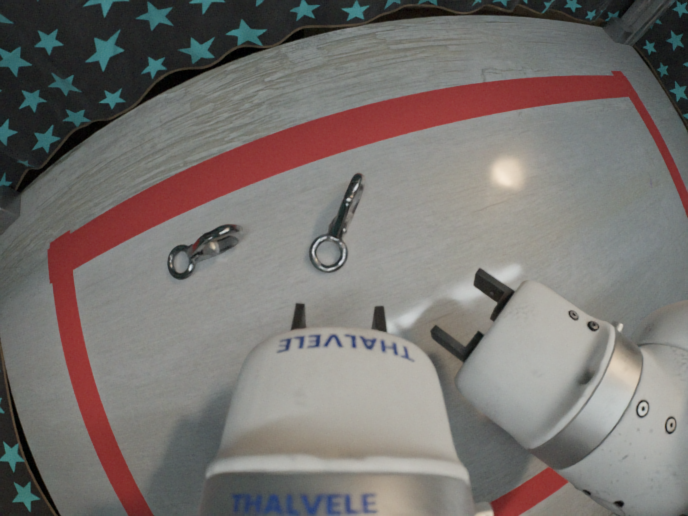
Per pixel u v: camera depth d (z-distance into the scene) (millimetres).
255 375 91
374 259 223
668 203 240
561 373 107
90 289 217
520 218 231
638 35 266
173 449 195
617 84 271
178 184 233
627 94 269
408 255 224
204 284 219
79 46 147
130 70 214
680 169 251
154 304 216
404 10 582
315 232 227
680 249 229
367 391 81
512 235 228
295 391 81
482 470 194
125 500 180
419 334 214
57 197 233
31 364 200
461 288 220
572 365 106
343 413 74
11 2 74
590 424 86
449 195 233
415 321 216
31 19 96
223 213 229
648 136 257
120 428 195
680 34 199
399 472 52
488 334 132
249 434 72
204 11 194
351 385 82
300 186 233
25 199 233
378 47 261
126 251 223
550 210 232
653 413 72
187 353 210
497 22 277
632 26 256
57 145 239
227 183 233
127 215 228
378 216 229
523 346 120
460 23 273
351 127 242
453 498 51
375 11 258
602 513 175
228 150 238
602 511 176
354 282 221
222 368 209
